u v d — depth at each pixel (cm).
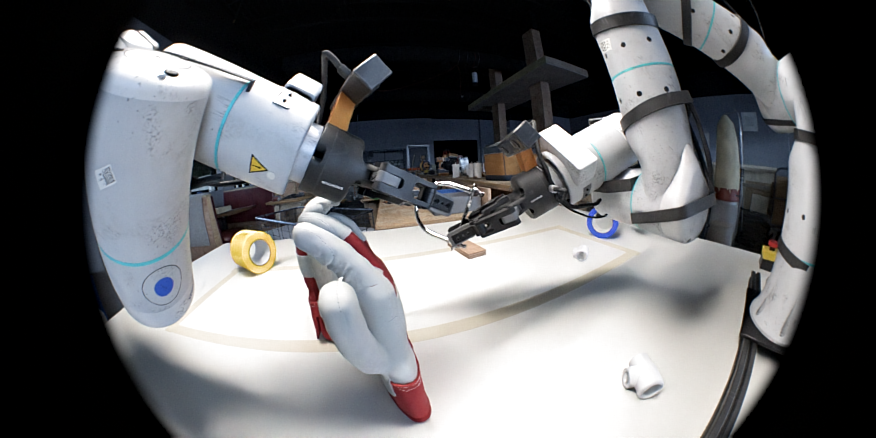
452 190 174.7
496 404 17.2
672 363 13.4
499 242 72.2
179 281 7.1
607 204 31.4
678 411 6.5
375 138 874.1
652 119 18.1
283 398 14.1
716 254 31.7
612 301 31.9
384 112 869.1
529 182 29.5
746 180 209.1
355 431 12.7
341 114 19.4
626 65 18.5
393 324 15.4
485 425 14.5
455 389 20.0
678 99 14.8
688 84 355.0
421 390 15.6
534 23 348.2
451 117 977.1
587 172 25.2
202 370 10.8
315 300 26.7
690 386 8.3
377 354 13.6
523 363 23.2
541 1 296.9
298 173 16.7
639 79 17.7
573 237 69.2
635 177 24.7
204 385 8.7
